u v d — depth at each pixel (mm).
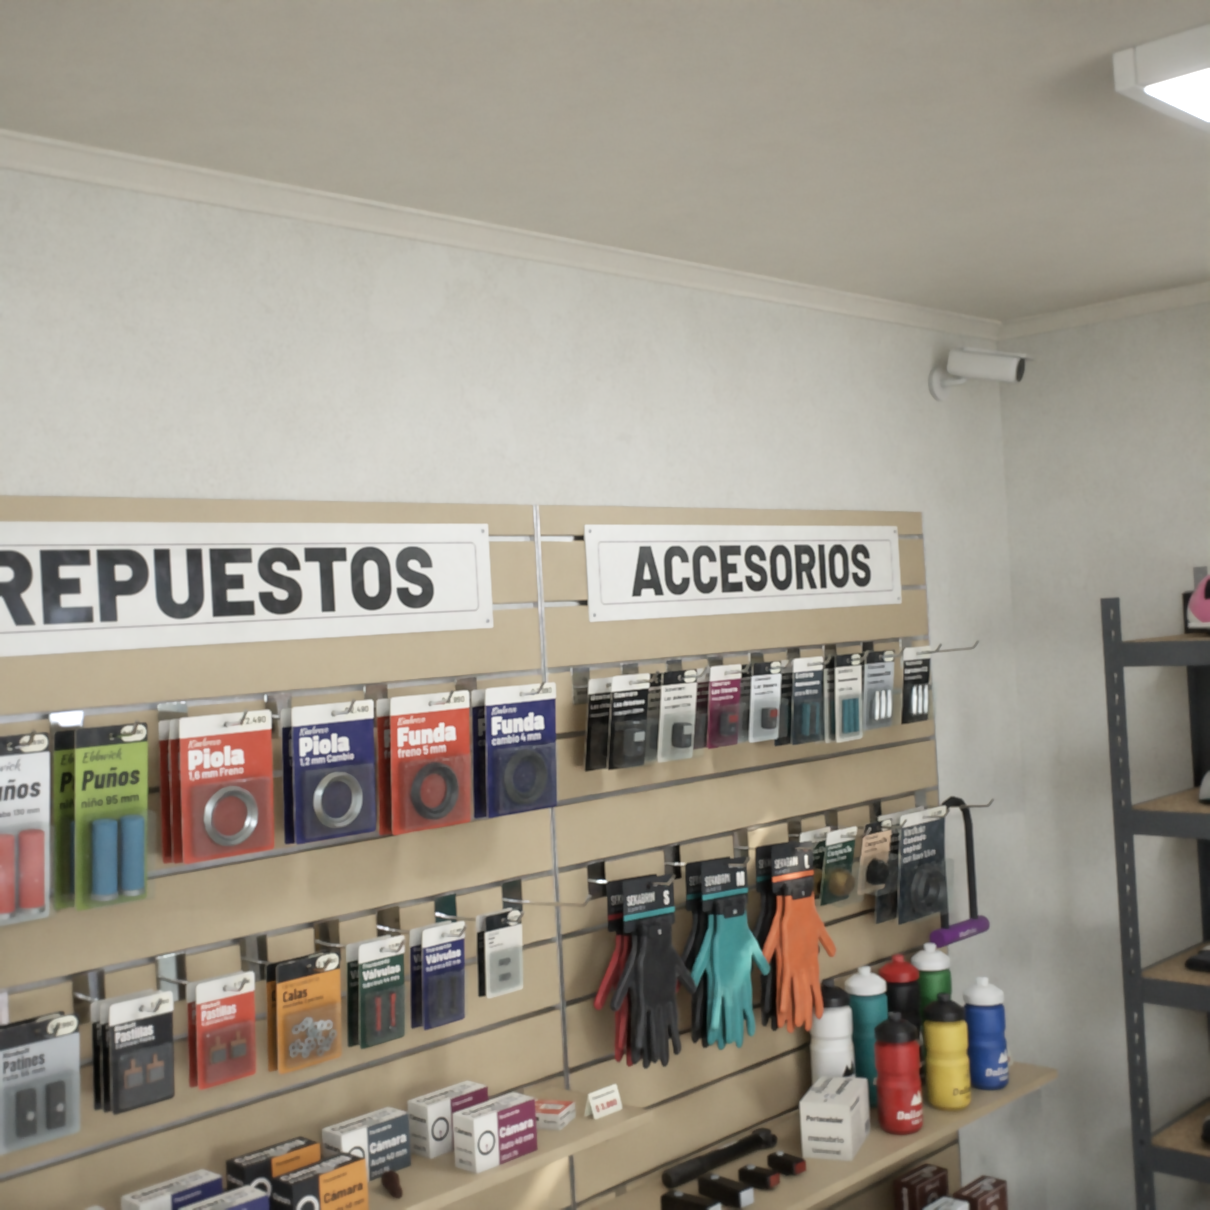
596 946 2354
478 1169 1929
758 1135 2524
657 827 2465
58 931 1742
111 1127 1777
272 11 1440
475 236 2248
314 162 1910
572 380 2401
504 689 2088
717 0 1472
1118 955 3189
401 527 2118
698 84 1704
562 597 2338
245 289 1981
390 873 2081
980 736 3216
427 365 2192
